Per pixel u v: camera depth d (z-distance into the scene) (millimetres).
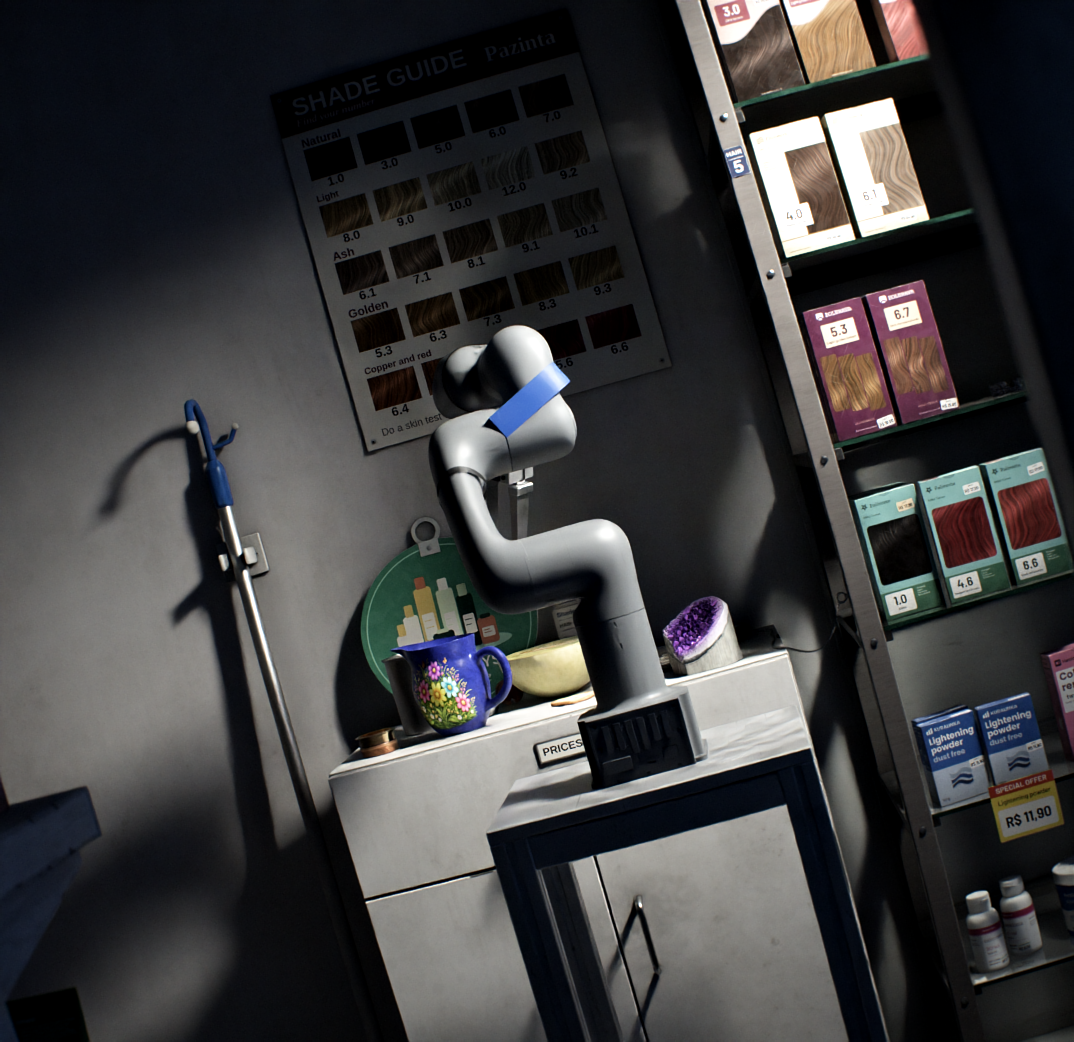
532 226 2934
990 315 2881
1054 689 2517
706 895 2508
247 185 2969
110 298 2991
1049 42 487
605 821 2087
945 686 2907
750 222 2450
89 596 3011
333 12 2949
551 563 2197
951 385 2475
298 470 2979
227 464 2987
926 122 2877
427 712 2612
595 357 2934
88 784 3023
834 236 2473
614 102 2923
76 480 3006
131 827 3021
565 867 2388
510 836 2094
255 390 2980
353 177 2951
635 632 2211
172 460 2993
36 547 3015
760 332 2870
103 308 2993
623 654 2205
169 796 3014
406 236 2948
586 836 2089
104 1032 3038
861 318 2479
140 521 3001
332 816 2996
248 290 2975
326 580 2982
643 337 2928
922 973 2926
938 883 2463
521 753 2518
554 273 2934
